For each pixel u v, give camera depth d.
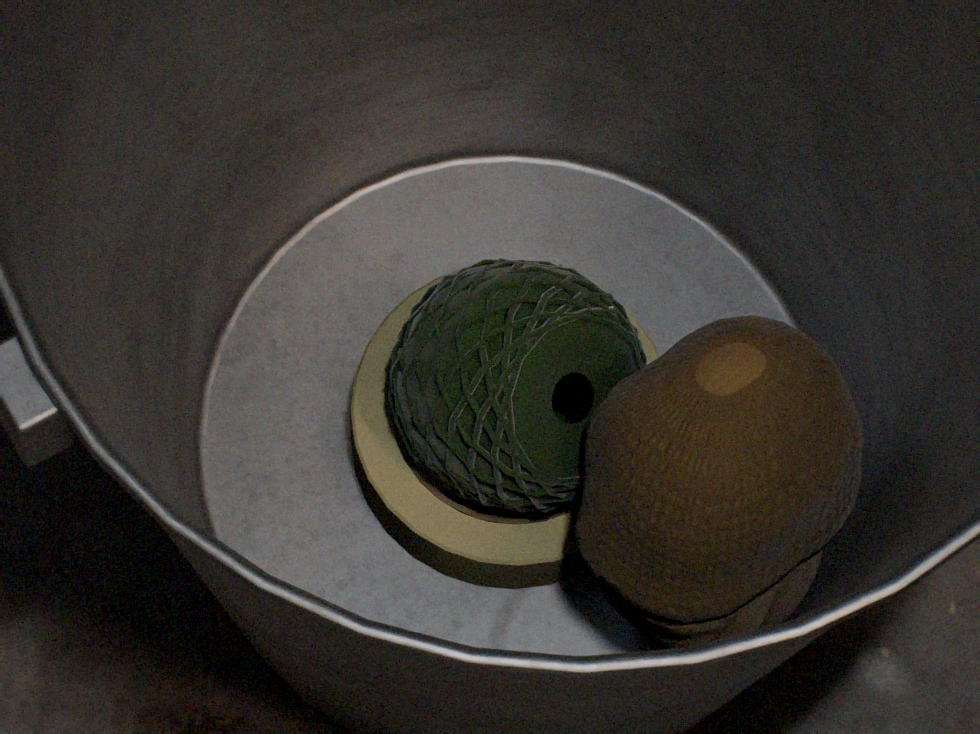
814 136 0.840
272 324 0.890
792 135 0.849
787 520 0.771
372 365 0.858
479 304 0.809
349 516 0.863
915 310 0.809
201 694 0.854
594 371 0.814
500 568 0.837
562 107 0.895
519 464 0.804
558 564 0.839
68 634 0.861
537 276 0.815
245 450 0.871
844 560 0.814
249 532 0.860
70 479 0.882
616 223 0.909
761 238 0.893
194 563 0.712
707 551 0.763
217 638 0.862
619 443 0.777
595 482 0.790
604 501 0.785
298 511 0.863
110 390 0.741
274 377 0.882
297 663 0.749
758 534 0.766
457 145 0.911
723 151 0.879
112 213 0.771
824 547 0.856
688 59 0.856
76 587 0.867
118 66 0.753
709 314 0.896
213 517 0.861
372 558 0.858
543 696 0.662
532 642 0.848
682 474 0.761
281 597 0.608
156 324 0.822
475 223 0.907
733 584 0.777
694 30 0.844
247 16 0.804
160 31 0.769
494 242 0.905
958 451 0.733
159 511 0.615
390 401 0.835
